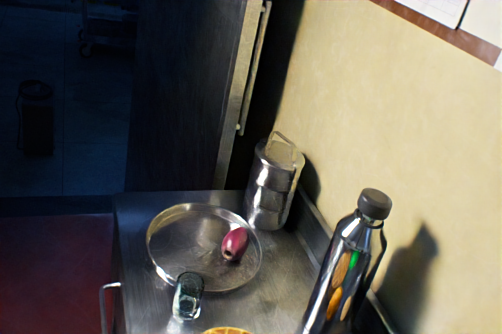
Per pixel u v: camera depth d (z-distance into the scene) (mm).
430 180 701
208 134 1190
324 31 993
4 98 2960
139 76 1829
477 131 621
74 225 2129
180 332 746
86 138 2783
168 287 820
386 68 799
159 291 808
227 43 1056
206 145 1206
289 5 1151
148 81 1707
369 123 843
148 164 1760
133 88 1932
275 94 1224
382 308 784
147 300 785
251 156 1379
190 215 1005
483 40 613
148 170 1764
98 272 1927
